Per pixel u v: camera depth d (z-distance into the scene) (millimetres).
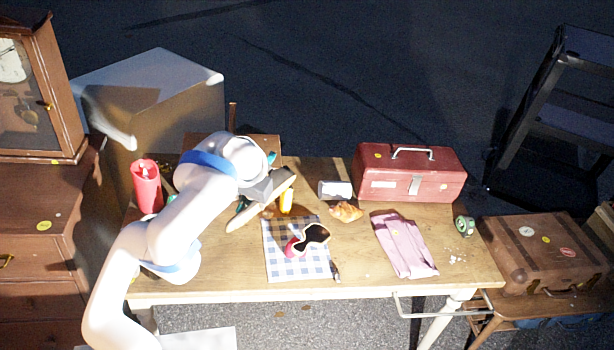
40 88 1128
